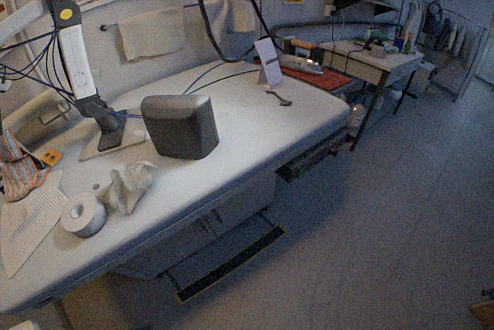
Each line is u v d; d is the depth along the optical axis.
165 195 0.384
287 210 1.314
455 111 2.174
